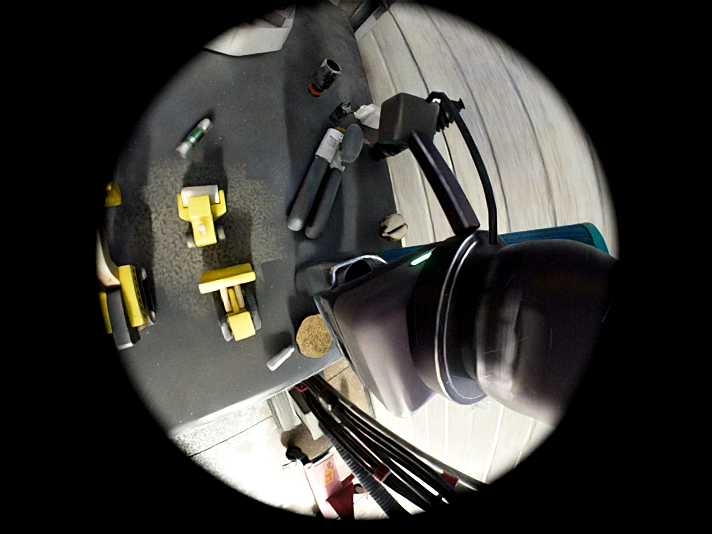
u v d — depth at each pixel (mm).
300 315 214
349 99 308
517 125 275
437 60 343
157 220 120
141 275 102
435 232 489
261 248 189
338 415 293
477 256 54
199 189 133
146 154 109
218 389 141
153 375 102
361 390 912
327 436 447
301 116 232
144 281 109
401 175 529
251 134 184
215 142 157
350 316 56
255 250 185
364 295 62
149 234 115
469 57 287
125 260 100
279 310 197
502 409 393
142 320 89
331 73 203
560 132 218
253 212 185
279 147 209
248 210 181
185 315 132
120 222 97
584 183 211
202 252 148
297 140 226
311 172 210
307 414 467
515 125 278
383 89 490
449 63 326
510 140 296
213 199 144
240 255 174
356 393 887
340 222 268
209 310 148
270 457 532
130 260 103
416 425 688
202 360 136
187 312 134
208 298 149
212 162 155
